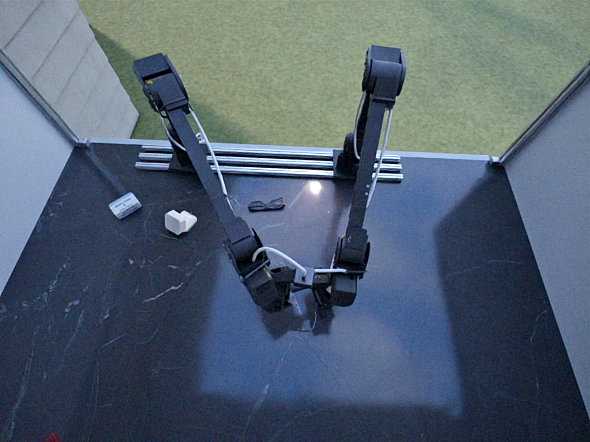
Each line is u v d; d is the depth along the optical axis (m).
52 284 0.999
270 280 0.639
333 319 0.961
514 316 0.974
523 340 0.941
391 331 0.947
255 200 1.159
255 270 0.655
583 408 0.859
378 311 0.975
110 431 0.818
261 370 0.891
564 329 0.939
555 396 0.872
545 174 1.040
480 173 1.235
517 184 1.172
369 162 0.685
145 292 0.991
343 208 1.149
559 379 0.892
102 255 1.048
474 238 1.099
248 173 1.210
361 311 0.974
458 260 1.059
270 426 0.828
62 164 1.208
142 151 1.260
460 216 1.141
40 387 0.863
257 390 0.868
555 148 1.004
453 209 1.154
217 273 1.025
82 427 0.821
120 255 1.049
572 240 0.926
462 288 1.014
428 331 0.949
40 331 0.931
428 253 1.070
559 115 0.995
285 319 0.959
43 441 0.804
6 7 1.286
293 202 1.158
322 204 1.156
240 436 0.817
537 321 0.968
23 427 0.819
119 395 0.857
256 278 0.647
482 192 1.192
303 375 0.887
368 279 1.023
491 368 0.903
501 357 0.917
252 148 1.280
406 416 0.844
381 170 1.231
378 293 1.002
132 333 0.933
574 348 0.903
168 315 0.959
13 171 1.004
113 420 0.829
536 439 0.824
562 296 0.951
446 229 1.115
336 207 1.150
